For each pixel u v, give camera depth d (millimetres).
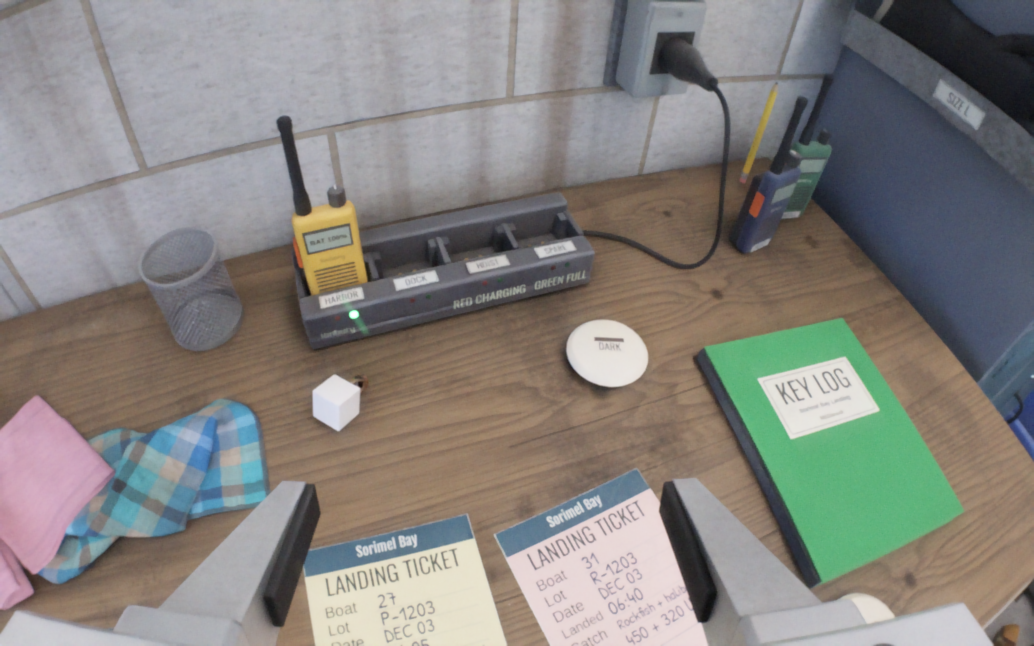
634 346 566
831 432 509
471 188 716
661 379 567
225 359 559
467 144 666
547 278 609
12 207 495
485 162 694
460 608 418
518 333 597
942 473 478
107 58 441
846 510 457
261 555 96
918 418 543
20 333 564
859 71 717
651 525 467
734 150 824
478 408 538
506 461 504
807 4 659
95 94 459
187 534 440
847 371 557
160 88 484
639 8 558
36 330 569
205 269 506
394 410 532
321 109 568
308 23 497
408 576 433
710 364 561
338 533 453
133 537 432
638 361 557
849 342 583
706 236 712
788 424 514
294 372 553
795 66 736
